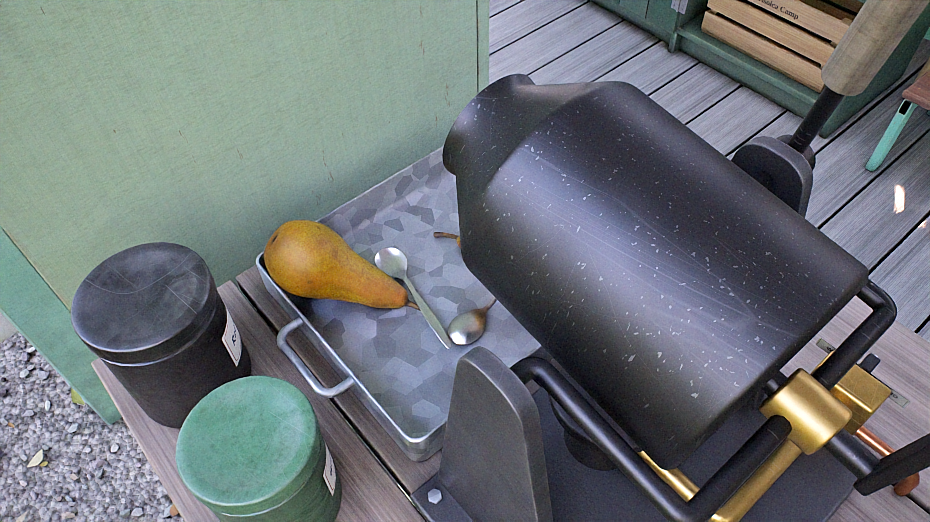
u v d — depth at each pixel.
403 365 0.636
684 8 1.933
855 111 1.877
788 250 0.330
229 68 0.615
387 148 0.817
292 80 0.668
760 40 1.863
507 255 0.378
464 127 0.425
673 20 1.987
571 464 0.566
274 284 0.645
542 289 0.367
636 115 0.372
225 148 0.664
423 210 0.754
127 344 0.507
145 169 0.620
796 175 0.432
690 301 0.325
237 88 0.633
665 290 0.330
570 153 0.359
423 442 0.551
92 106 0.554
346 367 0.589
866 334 0.388
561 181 0.357
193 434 0.474
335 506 0.546
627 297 0.338
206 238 0.715
